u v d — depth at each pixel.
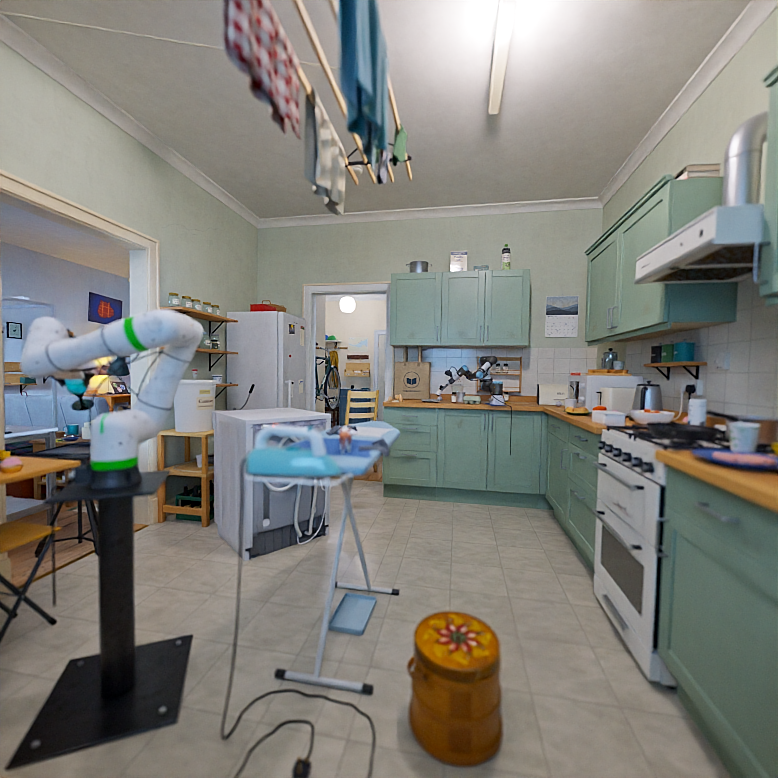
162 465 2.859
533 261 3.712
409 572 2.204
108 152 2.430
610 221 3.391
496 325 3.495
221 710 1.285
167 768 1.094
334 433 1.783
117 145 2.492
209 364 3.462
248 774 1.081
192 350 1.493
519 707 1.316
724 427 1.773
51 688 1.360
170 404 1.503
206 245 3.392
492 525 2.916
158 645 1.567
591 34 1.847
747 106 1.778
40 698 1.318
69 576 2.099
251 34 1.091
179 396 2.808
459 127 2.560
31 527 1.676
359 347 8.025
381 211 3.899
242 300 3.976
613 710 1.309
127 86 2.239
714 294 1.830
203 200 3.338
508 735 1.212
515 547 2.547
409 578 2.139
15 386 5.229
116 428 1.269
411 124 2.536
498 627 1.734
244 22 1.043
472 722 1.113
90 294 6.240
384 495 3.544
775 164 1.222
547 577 2.173
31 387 5.427
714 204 1.817
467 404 3.299
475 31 1.839
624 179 3.088
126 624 1.327
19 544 1.528
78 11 1.770
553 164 2.995
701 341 2.070
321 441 1.106
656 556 1.375
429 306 3.602
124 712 1.256
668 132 2.462
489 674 1.140
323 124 1.665
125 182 2.558
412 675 1.199
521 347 3.693
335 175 1.812
